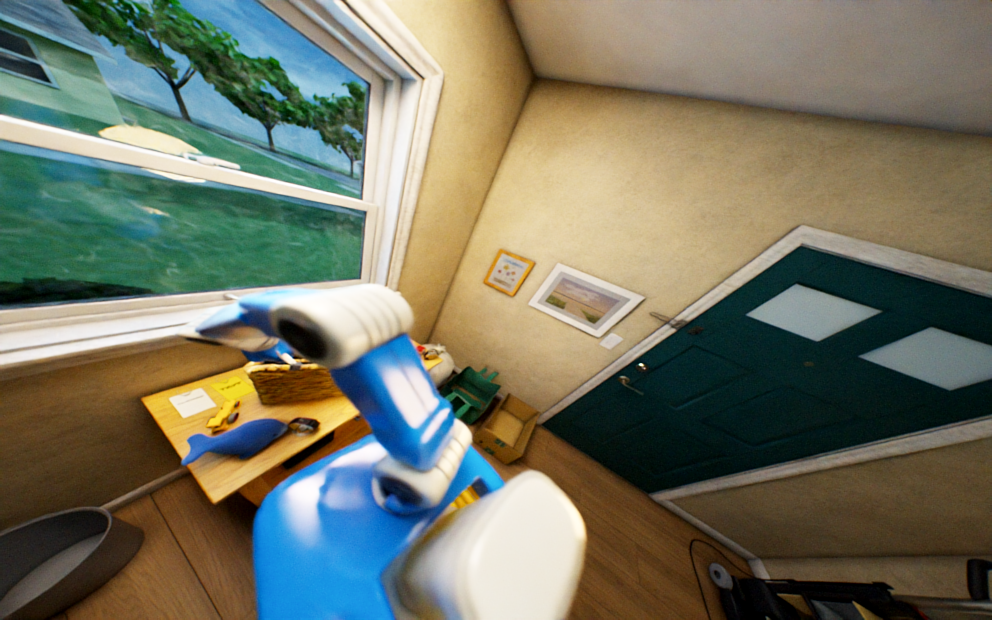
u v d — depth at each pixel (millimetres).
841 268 725
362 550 278
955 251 618
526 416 1620
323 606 234
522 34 726
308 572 250
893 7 395
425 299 1428
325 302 178
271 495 298
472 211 1182
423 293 1360
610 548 1127
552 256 1152
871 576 972
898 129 589
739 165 740
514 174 1083
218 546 758
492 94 802
